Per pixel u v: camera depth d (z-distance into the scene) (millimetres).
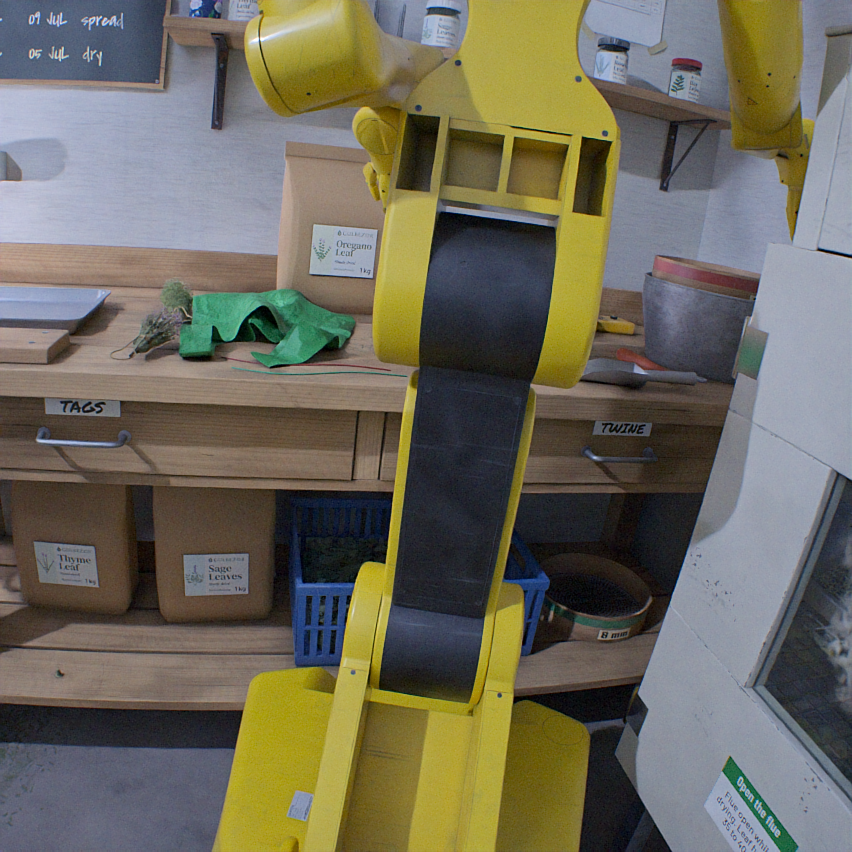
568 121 556
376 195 1011
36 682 1087
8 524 1564
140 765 1200
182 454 942
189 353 912
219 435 944
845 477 643
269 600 1366
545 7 536
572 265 559
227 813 757
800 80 669
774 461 718
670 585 1764
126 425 909
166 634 1285
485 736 685
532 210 576
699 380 1080
